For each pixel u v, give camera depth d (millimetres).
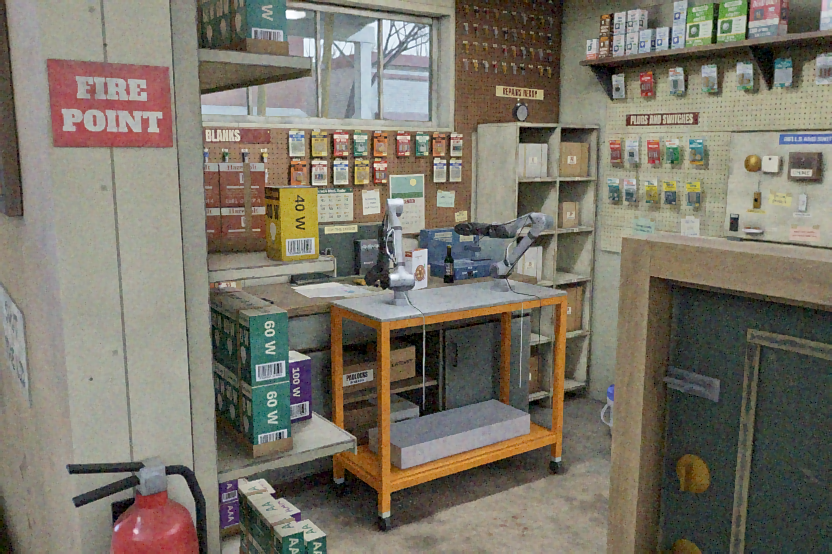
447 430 3518
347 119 4206
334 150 3996
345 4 4074
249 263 1183
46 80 869
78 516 960
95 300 935
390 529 3240
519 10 4633
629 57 4127
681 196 4235
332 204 4066
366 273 3753
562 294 3635
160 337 989
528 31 4699
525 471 3832
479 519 3331
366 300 3422
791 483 1085
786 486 1091
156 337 986
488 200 4549
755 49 3631
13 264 1256
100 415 959
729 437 1160
